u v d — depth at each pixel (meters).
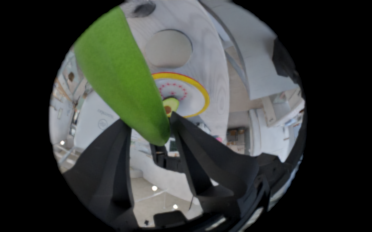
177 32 0.054
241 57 0.123
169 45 0.076
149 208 1.172
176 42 0.071
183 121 0.054
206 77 0.161
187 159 0.050
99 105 0.160
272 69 0.071
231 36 0.075
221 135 0.968
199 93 0.170
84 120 0.106
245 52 0.094
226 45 0.415
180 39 0.065
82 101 0.968
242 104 1.563
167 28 0.058
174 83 0.188
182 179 2.547
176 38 0.064
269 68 0.079
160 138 0.054
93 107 0.138
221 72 0.135
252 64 0.116
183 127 0.050
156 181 3.119
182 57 0.097
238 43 0.080
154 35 0.057
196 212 0.954
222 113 0.332
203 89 0.142
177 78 0.123
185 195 2.125
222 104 0.261
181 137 0.058
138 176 3.479
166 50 0.085
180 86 0.198
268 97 0.675
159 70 0.155
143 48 0.094
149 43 0.069
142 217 0.610
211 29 0.050
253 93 0.229
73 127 1.608
